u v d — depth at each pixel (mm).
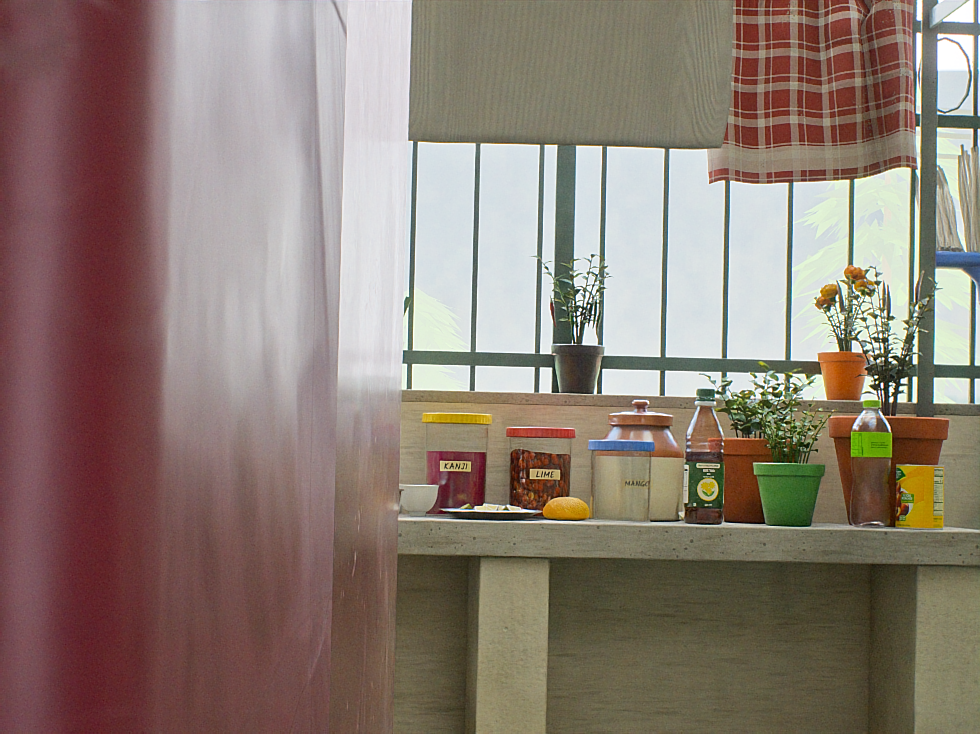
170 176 75
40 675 69
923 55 3842
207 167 83
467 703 3681
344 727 147
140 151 73
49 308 70
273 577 104
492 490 3770
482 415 3634
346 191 140
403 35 217
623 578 3777
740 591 3789
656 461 3608
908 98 3554
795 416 3808
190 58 78
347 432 145
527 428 3629
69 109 70
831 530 3459
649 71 3328
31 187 69
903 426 3569
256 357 97
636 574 3779
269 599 103
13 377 69
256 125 95
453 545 3421
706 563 3787
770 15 3576
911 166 3548
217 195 85
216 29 84
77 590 70
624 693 3769
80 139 71
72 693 70
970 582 3499
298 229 111
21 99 69
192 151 79
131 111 72
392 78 191
